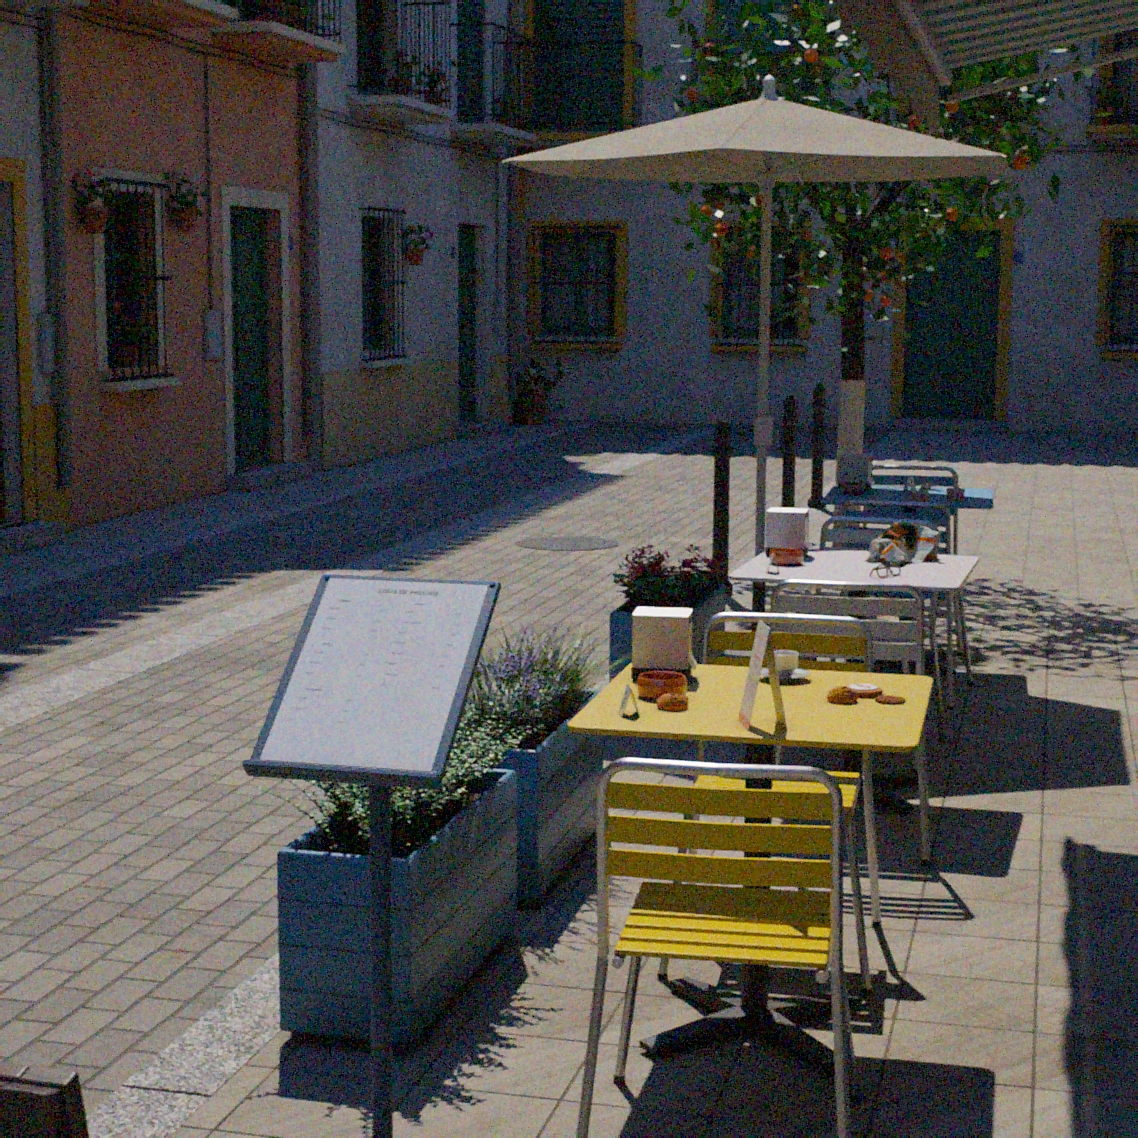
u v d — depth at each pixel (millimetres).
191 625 9220
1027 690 7829
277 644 8757
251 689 7780
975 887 5251
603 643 8827
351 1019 4086
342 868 4043
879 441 20541
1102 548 12146
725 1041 4168
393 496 14920
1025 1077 3987
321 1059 4058
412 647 3356
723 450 10079
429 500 14657
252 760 3204
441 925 4224
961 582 5797
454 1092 3896
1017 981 4540
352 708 3276
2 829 5767
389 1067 3427
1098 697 7707
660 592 7172
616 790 3383
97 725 7131
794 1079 3970
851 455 8401
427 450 19074
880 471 17161
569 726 3880
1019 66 10086
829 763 6608
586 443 20059
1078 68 6477
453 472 16864
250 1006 4354
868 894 5184
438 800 4335
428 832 4410
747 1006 4205
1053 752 6784
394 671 3322
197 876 5320
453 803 4658
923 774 5461
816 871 3363
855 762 6189
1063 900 5142
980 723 7231
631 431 21757
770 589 10420
